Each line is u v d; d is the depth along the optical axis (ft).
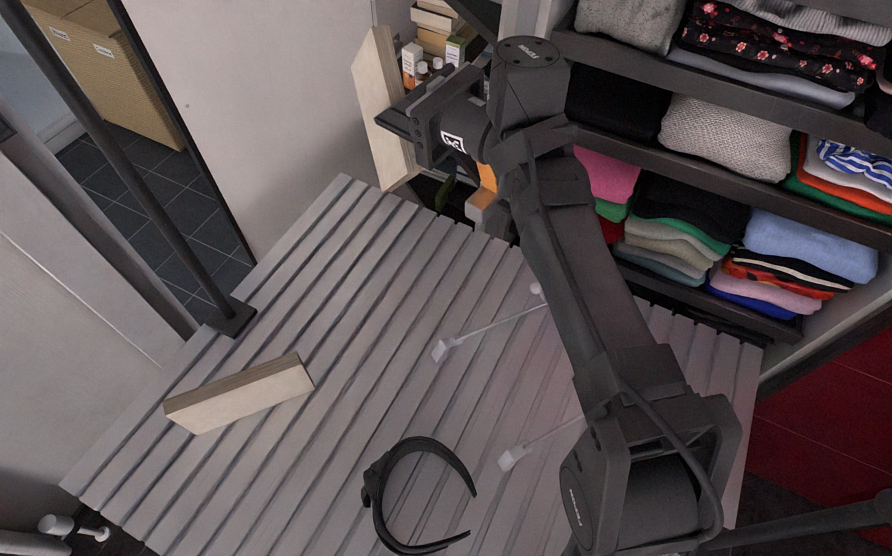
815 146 2.816
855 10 2.002
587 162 3.439
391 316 2.736
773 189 2.807
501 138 1.423
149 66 2.657
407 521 2.163
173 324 4.793
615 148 3.010
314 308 2.730
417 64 3.850
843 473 4.305
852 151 2.628
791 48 2.343
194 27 2.727
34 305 3.324
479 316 2.747
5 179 2.814
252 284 2.798
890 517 1.248
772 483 5.041
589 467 0.989
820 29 2.207
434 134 1.686
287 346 2.598
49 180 3.197
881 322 2.873
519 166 1.373
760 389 3.963
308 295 2.774
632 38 2.631
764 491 4.995
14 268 3.109
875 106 2.254
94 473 2.223
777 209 2.833
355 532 2.132
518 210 1.340
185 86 2.876
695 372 2.615
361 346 2.615
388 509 2.186
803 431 4.098
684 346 2.698
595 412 1.023
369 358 2.580
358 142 4.423
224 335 2.617
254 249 4.141
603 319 1.091
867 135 2.331
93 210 3.560
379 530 1.988
